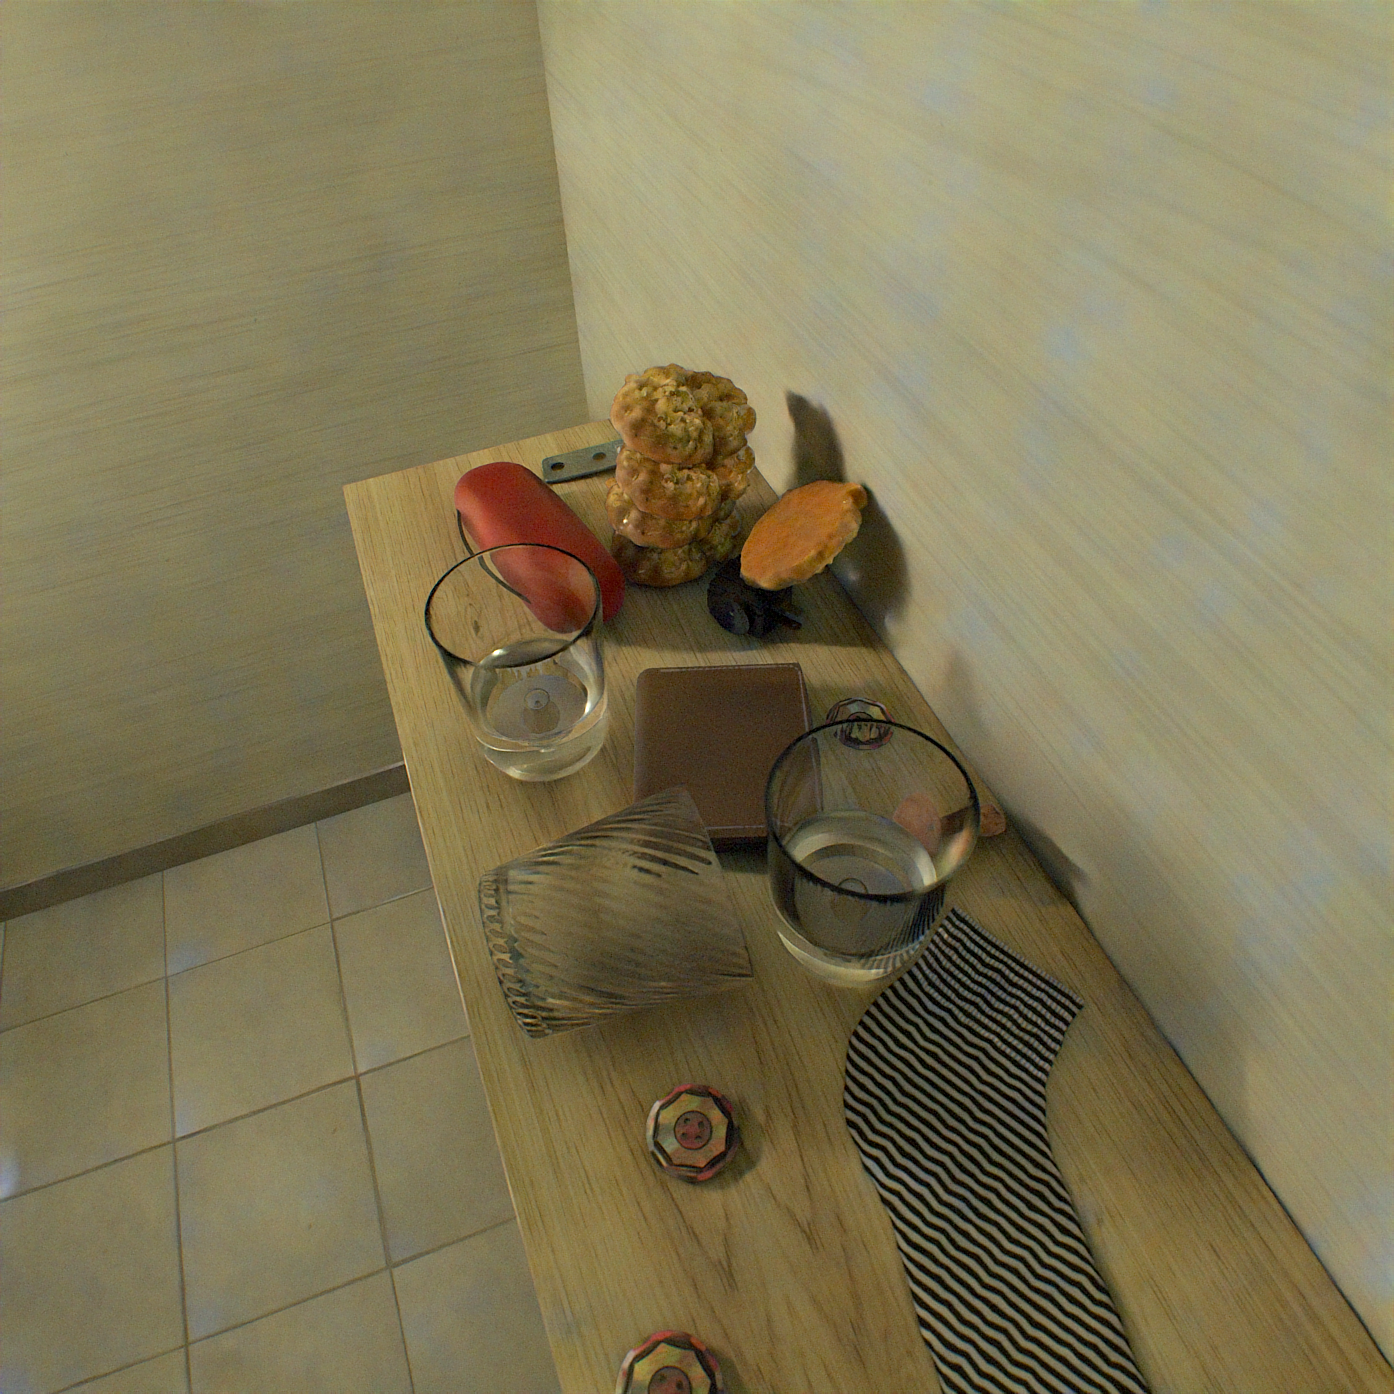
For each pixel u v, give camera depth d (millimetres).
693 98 565
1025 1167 360
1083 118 285
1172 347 282
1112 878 399
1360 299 221
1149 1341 322
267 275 912
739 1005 409
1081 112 285
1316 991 303
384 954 1368
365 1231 1128
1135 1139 367
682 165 617
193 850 1458
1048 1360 318
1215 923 343
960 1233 346
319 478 1095
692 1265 344
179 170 818
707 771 469
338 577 1205
